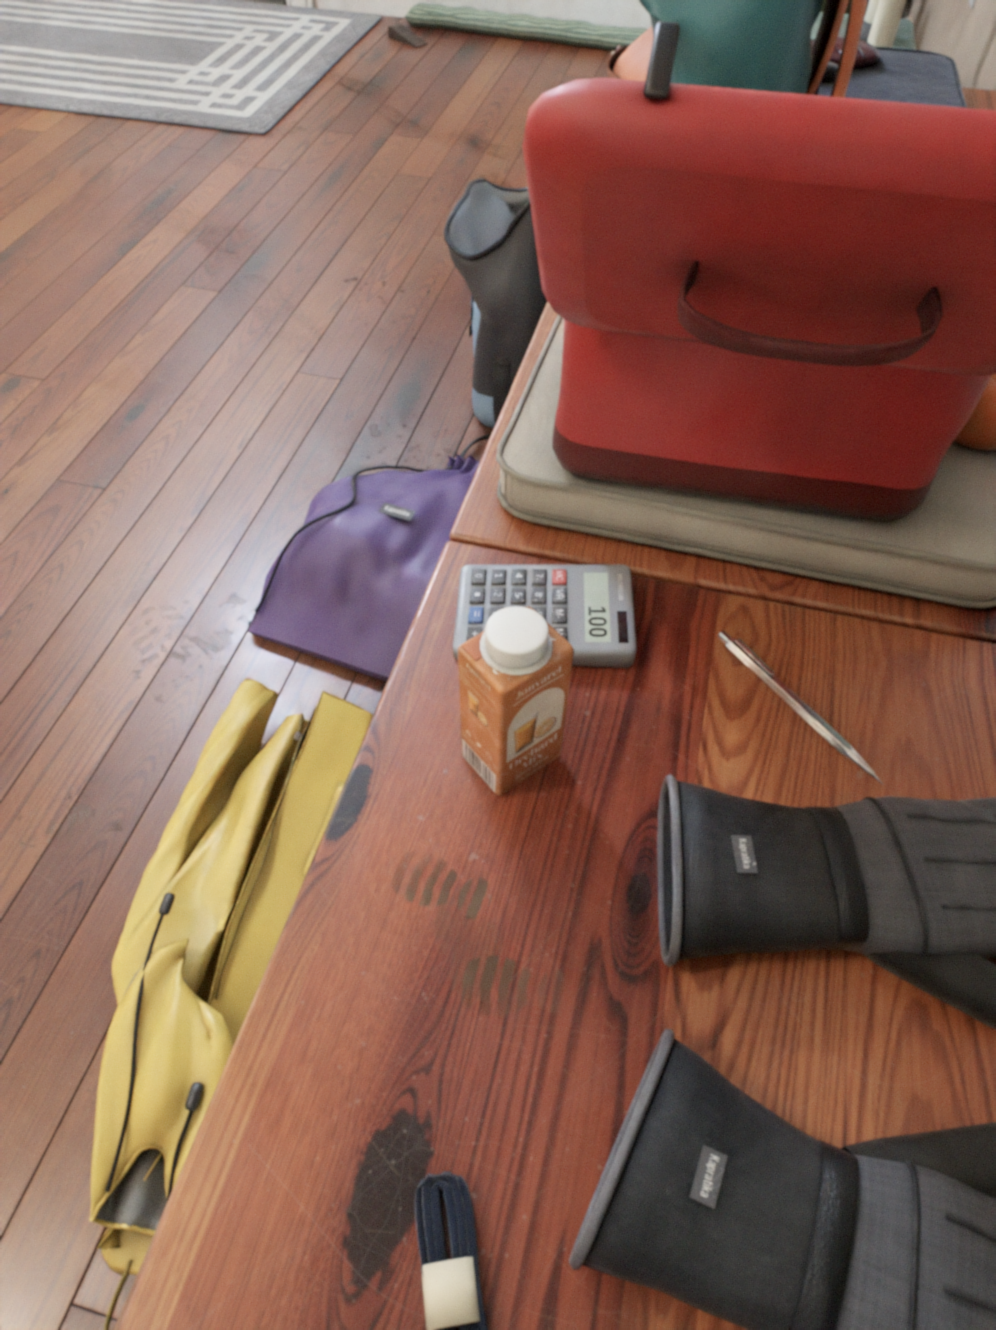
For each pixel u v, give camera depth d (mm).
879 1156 375
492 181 2028
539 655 433
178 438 1443
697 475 578
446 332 1639
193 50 2517
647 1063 419
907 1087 413
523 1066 418
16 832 1002
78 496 1354
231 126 2192
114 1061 762
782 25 550
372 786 512
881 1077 416
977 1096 411
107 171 2052
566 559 631
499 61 2497
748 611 597
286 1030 428
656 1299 363
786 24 550
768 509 597
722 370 515
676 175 340
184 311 1680
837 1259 338
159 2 2773
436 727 537
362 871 479
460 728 537
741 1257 340
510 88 2374
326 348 1606
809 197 338
